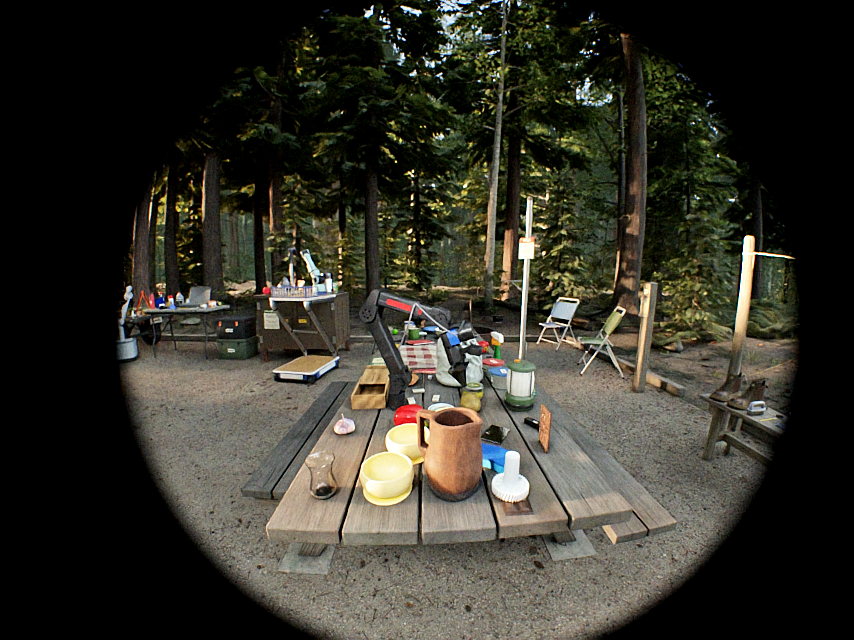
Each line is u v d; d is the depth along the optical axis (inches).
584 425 98.12
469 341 50.78
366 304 39.06
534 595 41.47
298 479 26.12
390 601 40.11
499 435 35.17
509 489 24.82
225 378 130.93
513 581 44.17
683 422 97.92
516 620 37.37
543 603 39.87
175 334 201.46
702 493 61.59
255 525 51.72
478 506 23.97
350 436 34.33
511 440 34.43
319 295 141.84
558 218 285.67
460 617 38.02
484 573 45.77
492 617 37.92
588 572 44.88
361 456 30.53
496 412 41.64
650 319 121.41
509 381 42.40
